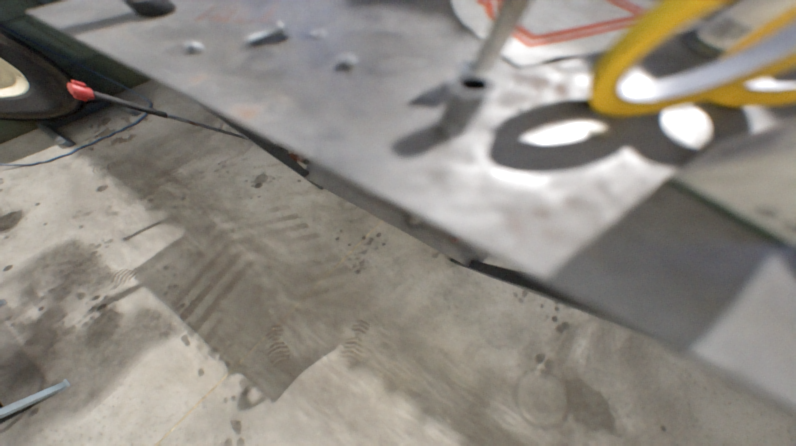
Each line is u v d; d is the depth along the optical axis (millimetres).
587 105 169
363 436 643
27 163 1123
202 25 228
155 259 889
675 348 95
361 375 711
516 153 146
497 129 156
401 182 135
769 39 110
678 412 668
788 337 96
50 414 664
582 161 143
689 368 720
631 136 153
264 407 673
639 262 112
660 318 100
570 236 118
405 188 133
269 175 1088
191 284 844
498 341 756
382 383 701
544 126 158
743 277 108
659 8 107
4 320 785
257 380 705
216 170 1102
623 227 121
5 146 1177
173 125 1253
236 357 734
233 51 204
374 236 937
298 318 789
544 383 701
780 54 104
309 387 696
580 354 738
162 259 889
